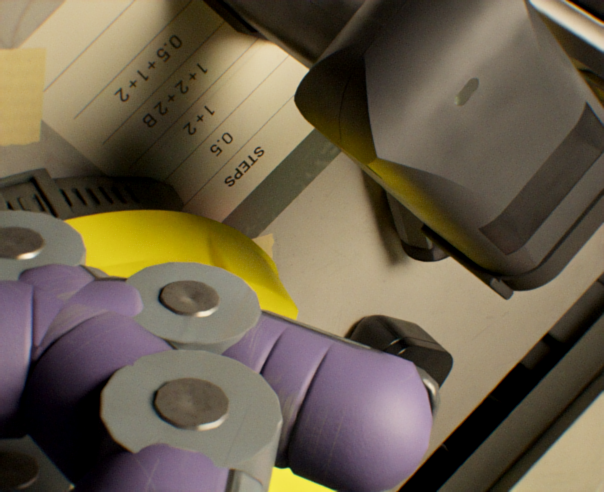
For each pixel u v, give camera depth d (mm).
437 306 552
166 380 114
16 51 341
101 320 121
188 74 384
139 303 126
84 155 377
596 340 610
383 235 496
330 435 120
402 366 127
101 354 116
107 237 340
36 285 126
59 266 131
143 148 390
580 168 277
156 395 111
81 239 138
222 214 431
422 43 236
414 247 479
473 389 618
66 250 135
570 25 311
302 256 472
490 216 266
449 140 243
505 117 248
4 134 354
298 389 122
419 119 238
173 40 373
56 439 115
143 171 396
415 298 537
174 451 103
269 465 110
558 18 314
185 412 109
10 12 333
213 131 405
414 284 530
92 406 112
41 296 124
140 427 106
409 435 121
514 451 603
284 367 123
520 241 280
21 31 339
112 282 130
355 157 251
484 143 249
